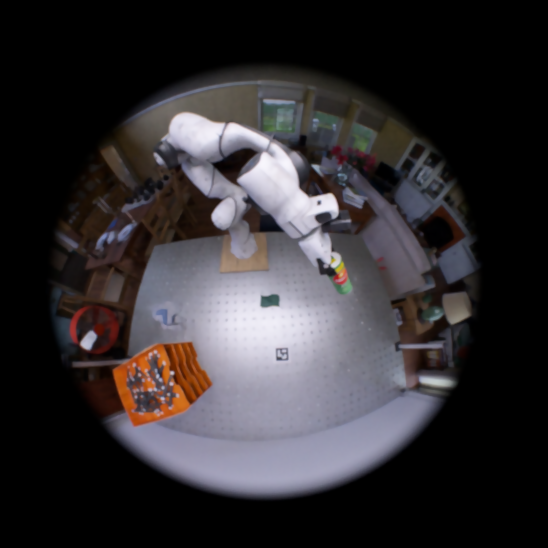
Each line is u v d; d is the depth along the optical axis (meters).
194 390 0.389
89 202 1.283
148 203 1.290
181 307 0.657
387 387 0.445
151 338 0.569
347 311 0.654
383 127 1.522
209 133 0.177
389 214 1.080
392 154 2.159
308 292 0.704
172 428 0.360
